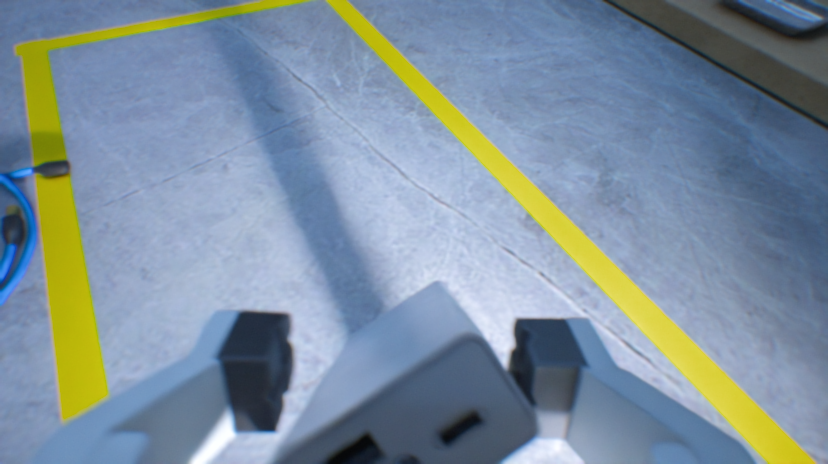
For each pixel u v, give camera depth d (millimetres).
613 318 368
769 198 464
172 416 79
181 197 429
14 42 583
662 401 78
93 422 71
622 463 82
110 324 345
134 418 73
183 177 446
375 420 81
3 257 368
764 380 340
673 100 566
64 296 358
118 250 388
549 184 462
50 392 312
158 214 415
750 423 320
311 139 490
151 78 547
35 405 306
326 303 365
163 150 469
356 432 81
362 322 356
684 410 76
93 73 548
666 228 432
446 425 81
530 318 99
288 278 378
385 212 429
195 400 82
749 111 559
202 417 85
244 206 426
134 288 366
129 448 67
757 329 367
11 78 535
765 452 308
